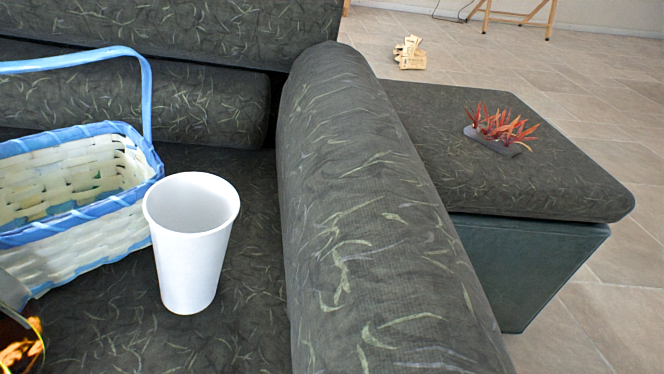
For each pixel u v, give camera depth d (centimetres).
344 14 298.9
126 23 54.5
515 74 250.1
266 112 64.4
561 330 100.9
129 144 50.2
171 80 61.2
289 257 39.3
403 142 39.5
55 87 57.5
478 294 28.3
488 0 314.3
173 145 68.4
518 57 279.1
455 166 69.6
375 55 242.5
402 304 26.3
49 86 57.4
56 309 42.3
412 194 33.3
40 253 38.0
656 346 102.4
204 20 55.1
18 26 54.8
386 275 27.8
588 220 73.7
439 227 31.4
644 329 105.8
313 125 43.2
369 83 48.2
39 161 47.4
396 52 240.2
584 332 101.8
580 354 96.5
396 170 35.2
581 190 70.8
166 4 53.7
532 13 337.9
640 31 368.3
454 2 340.9
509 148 76.0
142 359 39.6
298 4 56.0
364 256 29.3
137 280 46.2
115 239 42.7
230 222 36.8
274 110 77.9
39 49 61.3
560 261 79.5
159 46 57.2
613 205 71.5
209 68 65.6
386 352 24.9
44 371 37.7
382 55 244.4
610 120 211.6
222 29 56.0
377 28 289.2
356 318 26.7
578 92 238.7
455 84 223.0
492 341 26.1
